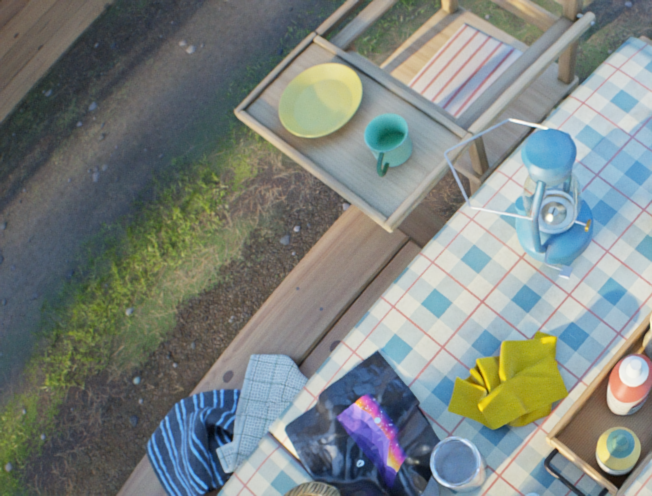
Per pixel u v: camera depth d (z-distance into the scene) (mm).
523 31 2151
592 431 1197
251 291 2008
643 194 1270
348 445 1177
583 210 1224
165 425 1486
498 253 1247
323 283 1542
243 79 2125
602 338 1228
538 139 1000
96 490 1910
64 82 2138
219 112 2105
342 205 2052
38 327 1988
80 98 2125
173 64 2141
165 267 2019
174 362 1974
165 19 2175
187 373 1969
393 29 2152
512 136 1493
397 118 1217
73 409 1947
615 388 1088
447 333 1225
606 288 1242
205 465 1416
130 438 1937
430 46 1529
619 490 1139
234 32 2158
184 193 2058
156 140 2091
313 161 1263
